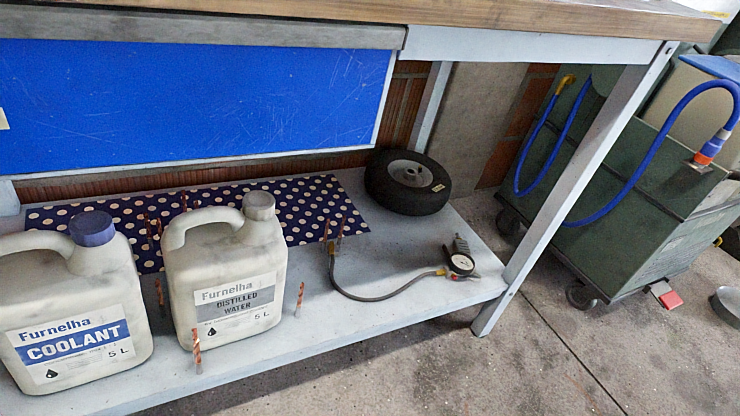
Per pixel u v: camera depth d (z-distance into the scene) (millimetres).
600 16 533
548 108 1249
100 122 390
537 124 1291
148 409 903
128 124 402
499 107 1470
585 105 1192
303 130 494
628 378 1218
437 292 1004
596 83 1086
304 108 475
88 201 997
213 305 699
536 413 1077
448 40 499
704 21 637
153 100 398
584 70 1177
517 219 1541
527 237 995
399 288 978
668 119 967
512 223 1544
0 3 289
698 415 1171
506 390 1110
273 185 1176
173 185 1136
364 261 1032
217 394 954
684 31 632
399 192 1145
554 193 911
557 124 1278
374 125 542
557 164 1302
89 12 311
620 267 1186
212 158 470
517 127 1622
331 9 379
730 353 1376
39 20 301
